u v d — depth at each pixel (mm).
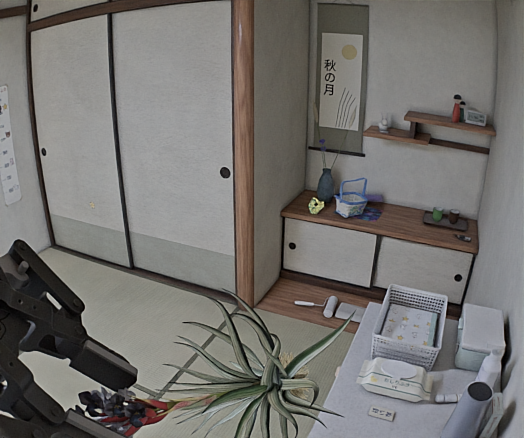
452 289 2508
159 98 2411
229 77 2175
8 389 167
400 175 2781
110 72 2447
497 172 1956
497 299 1386
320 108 2822
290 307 2653
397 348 1074
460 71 2331
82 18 2375
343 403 967
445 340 1160
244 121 2123
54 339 229
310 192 3068
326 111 2813
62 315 231
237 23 1919
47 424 171
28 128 2921
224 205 2511
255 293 2627
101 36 2370
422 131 2599
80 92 2616
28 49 2669
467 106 2401
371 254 2630
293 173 2846
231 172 2402
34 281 229
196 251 2746
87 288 2812
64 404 1854
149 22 2234
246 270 2494
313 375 2108
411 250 2537
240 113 2109
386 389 962
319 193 2850
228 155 2367
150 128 2524
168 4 2138
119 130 2635
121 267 3079
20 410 177
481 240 2229
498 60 2136
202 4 2061
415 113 2497
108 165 2750
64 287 238
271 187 2540
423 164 2681
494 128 2260
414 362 1068
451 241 2365
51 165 3020
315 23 2607
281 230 2838
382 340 1063
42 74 2713
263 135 2298
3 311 191
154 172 2643
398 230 2499
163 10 2167
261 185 2401
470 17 2148
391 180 2823
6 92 2633
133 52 2360
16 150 2862
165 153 2548
